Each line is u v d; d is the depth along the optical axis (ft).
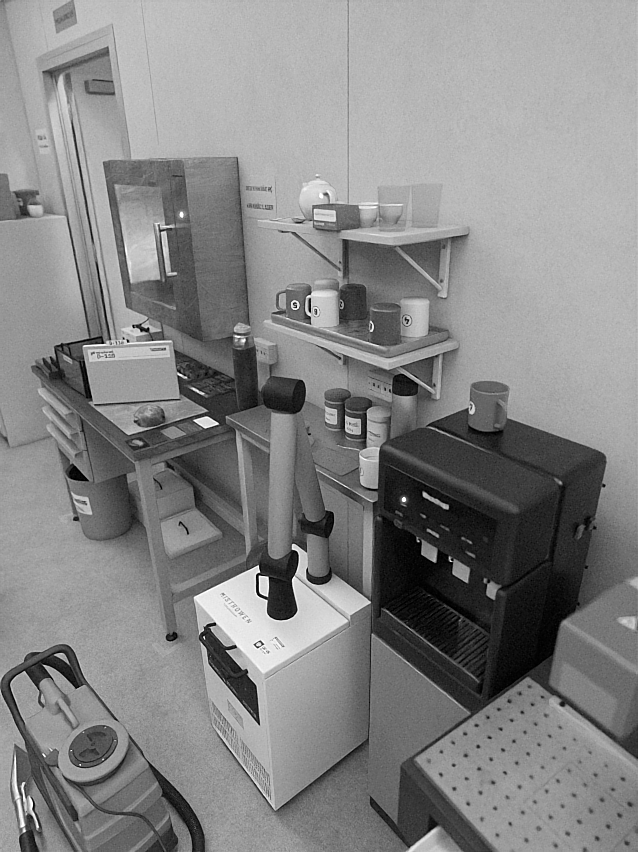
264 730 4.810
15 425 11.994
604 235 3.682
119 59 7.979
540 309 4.165
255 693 4.718
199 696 6.439
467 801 2.812
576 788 2.856
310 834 5.112
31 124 11.540
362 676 5.364
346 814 5.260
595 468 3.489
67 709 4.821
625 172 3.487
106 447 8.018
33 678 5.187
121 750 4.482
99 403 7.087
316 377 6.499
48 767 4.600
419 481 3.525
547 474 3.351
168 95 7.255
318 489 4.786
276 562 4.382
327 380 6.357
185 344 8.885
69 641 7.209
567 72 3.582
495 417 3.764
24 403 11.968
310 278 6.090
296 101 5.510
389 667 4.363
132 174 7.164
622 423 3.932
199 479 9.434
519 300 4.274
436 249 4.727
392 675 4.361
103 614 7.624
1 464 11.435
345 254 5.576
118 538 9.139
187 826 5.119
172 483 9.762
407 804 3.076
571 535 3.574
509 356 4.475
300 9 5.144
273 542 4.364
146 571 8.398
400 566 4.275
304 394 4.178
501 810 2.768
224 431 6.594
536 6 3.614
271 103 5.795
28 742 4.813
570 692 2.320
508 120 3.957
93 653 7.027
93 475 8.029
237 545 8.916
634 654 2.116
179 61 6.854
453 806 2.820
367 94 4.831
